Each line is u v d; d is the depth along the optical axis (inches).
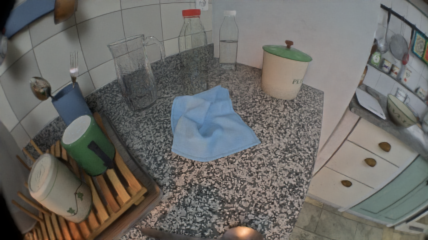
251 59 25.52
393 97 15.38
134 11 12.68
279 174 9.53
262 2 18.15
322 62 18.02
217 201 8.02
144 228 5.94
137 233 5.58
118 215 5.62
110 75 14.02
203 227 6.62
